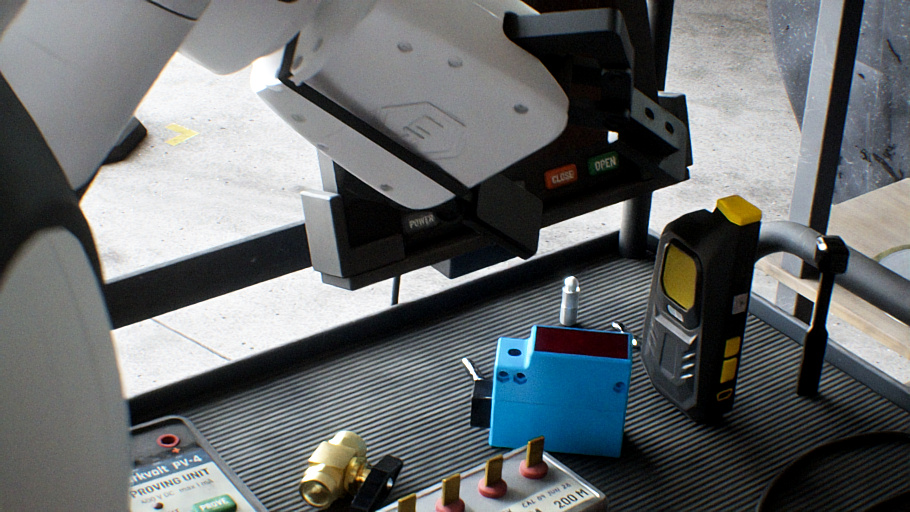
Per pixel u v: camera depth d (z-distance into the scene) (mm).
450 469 1101
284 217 3124
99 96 541
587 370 1088
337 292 2912
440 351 1219
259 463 1095
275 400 1156
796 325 1251
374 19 659
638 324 1263
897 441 1151
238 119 3462
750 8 4140
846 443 1142
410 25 660
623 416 1103
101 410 182
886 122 2653
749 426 1159
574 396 1098
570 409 1103
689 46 3910
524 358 1100
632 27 1138
